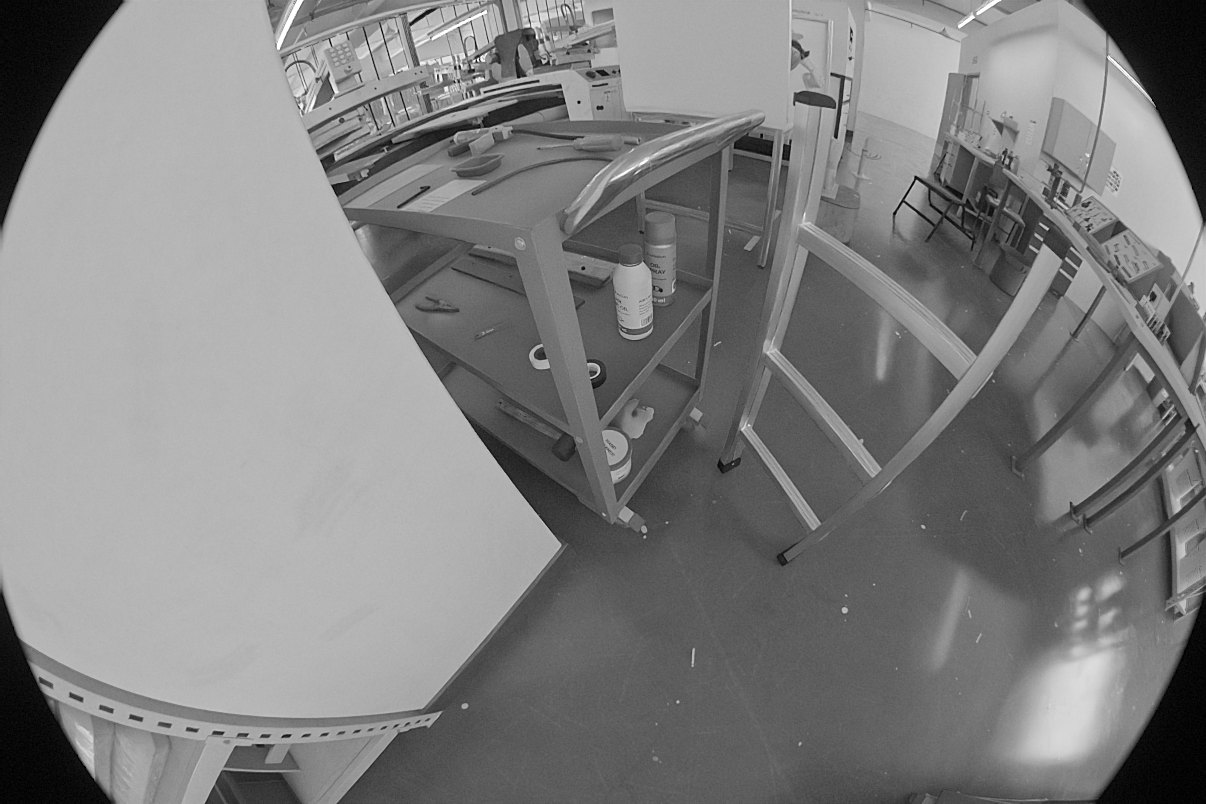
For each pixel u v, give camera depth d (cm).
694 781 56.7
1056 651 35.3
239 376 18.4
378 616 41.7
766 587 85.7
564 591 92.4
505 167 53.3
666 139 25.5
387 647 45.6
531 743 66.9
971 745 35.0
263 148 12.7
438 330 82.2
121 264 6.6
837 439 55.6
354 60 74.7
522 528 67.5
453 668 68.6
